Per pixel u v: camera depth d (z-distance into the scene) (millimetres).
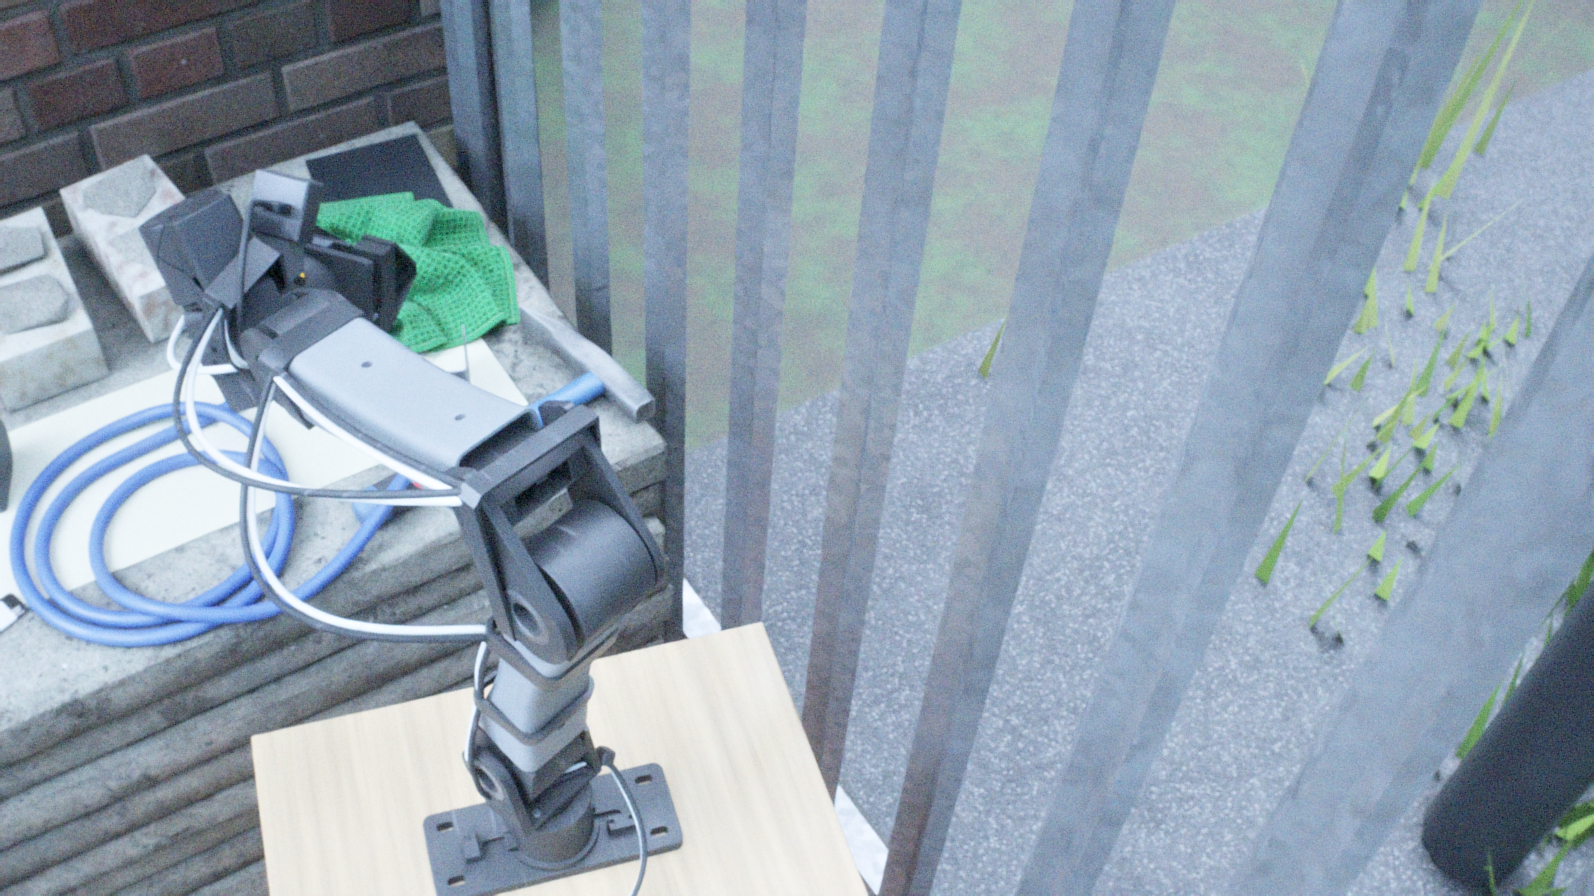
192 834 1359
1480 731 2083
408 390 855
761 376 1277
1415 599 715
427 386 856
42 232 1448
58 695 1165
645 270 1402
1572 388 598
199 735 1273
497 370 1441
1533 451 627
